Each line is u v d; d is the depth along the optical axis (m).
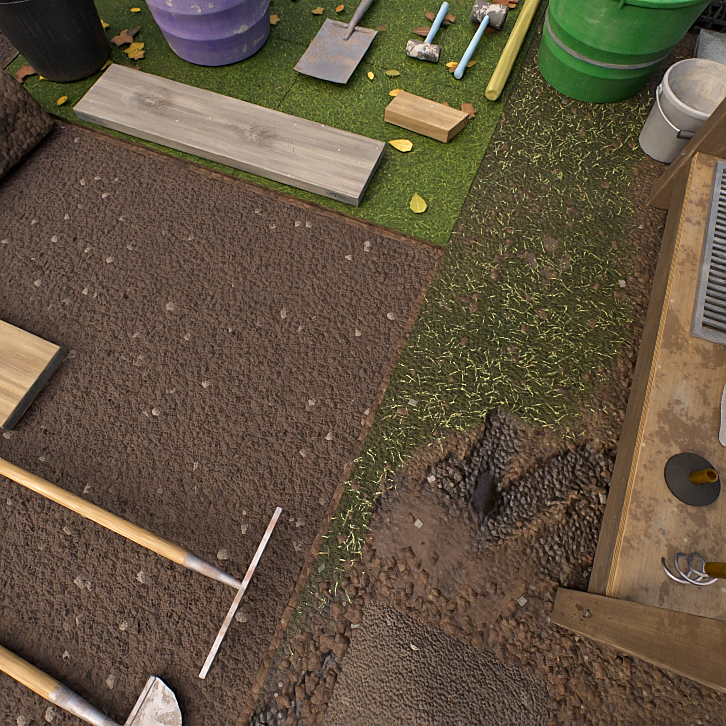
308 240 1.308
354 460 1.054
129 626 0.955
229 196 1.369
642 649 0.633
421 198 1.329
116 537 1.017
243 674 0.922
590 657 0.911
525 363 1.138
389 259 1.283
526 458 1.058
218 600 0.970
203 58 1.516
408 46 1.520
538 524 1.004
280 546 1.008
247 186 1.384
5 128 1.344
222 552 1.002
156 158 1.430
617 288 1.222
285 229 1.323
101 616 0.960
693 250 1.028
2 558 1.005
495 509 1.017
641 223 1.300
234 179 1.395
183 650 0.936
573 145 1.411
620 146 1.406
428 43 1.512
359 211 1.327
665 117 1.244
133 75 1.478
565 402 1.107
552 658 0.911
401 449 1.068
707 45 1.514
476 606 0.946
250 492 1.052
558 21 1.345
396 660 0.875
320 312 1.226
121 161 1.426
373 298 1.238
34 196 1.373
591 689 0.887
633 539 0.806
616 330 1.177
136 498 1.049
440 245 1.285
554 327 1.179
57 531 1.022
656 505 0.826
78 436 1.105
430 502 1.023
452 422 1.091
